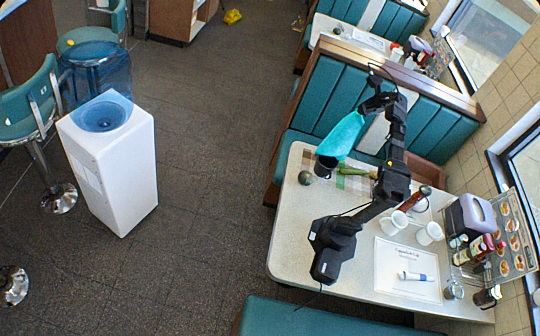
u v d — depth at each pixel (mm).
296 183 1330
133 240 1733
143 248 1723
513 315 1116
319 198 1316
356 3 2744
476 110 1644
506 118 1499
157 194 1949
